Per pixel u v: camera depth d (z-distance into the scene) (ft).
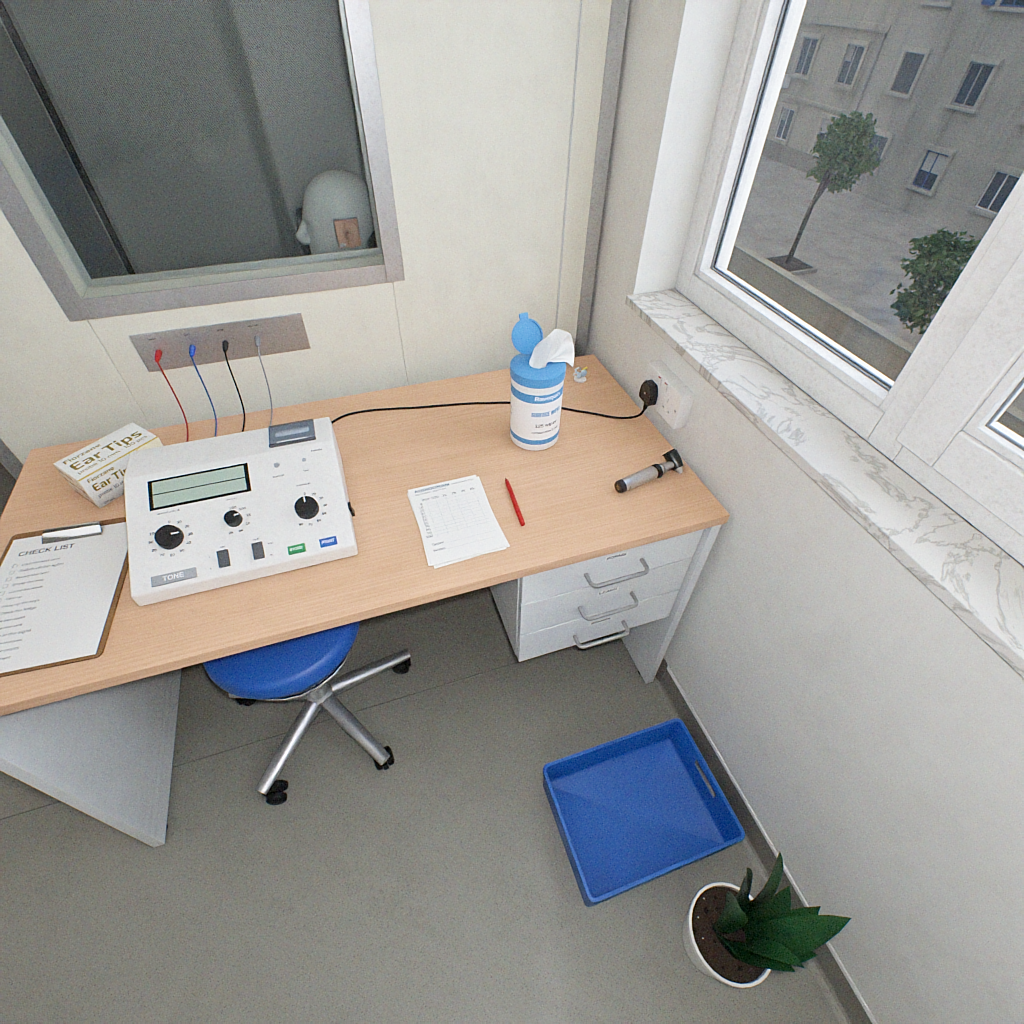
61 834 4.353
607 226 4.333
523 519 3.448
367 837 4.365
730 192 3.610
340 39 6.226
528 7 3.269
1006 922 2.398
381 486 3.684
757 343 3.542
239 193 6.926
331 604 3.013
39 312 3.544
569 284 4.638
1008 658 2.077
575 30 3.422
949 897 2.656
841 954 3.563
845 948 3.510
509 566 3.215
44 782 3.169
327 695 4.773
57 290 3.482
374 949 3.875
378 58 3.210
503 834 4.392
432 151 3.629
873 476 2.737
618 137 3.906
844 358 3.076
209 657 2.833
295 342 4.211
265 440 3.406
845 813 3.226
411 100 3.400
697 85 3.302
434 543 3.318
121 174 6.428
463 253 4.165
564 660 5.484
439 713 5.085
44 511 3.482
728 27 3.141
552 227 4.248
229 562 3.030
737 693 4.050
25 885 4.114
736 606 3.813
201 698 5.159
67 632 2.852
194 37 5.841
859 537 2.687
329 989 3.722
